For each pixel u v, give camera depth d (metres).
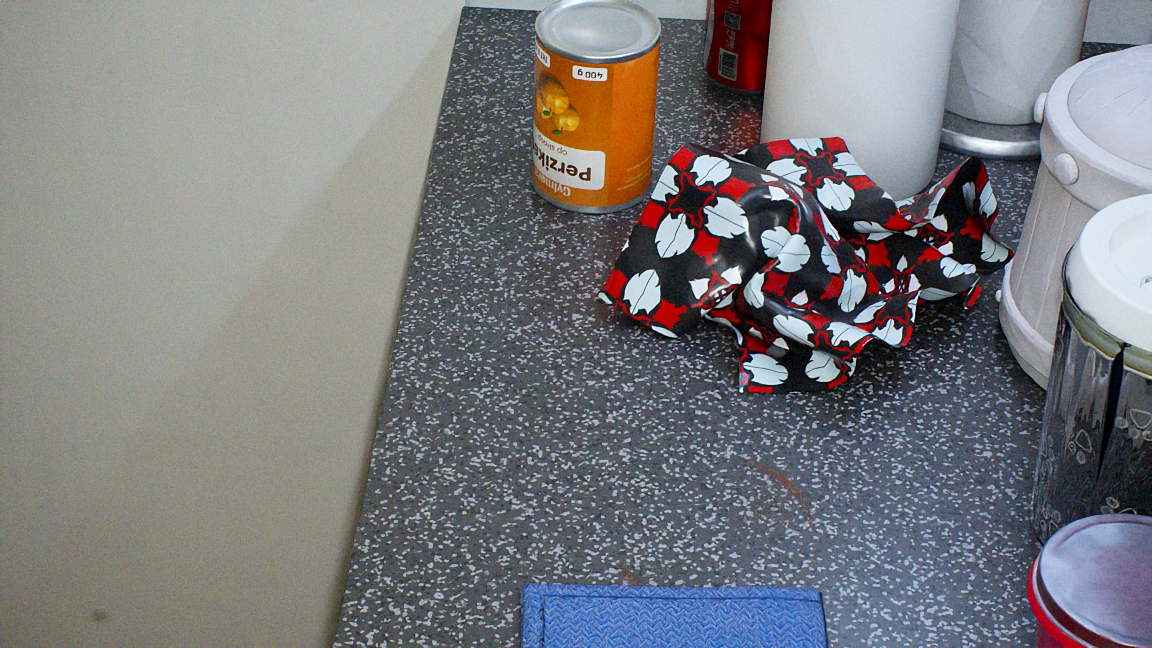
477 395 1.302
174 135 1.735
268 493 1.934
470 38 1.619
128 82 1.710
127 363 1.863
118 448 1.915
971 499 1.243
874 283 1.373
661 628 1.150
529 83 1.573
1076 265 1.129
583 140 1.419
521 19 1.642
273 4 1.665
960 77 1.517
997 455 1.273
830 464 1.263
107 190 1.767
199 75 1.703
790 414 1.296
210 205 1.769
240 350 1.848
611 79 1.394
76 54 1.699
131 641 2.043
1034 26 1.482
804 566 1.197
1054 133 1.254
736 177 1.334
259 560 1.978
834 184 1.397
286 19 1.672
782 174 1.398
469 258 1.407
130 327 1.842
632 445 1.271
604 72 1.391
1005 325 1.334
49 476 1.937
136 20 1.680
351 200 1.759
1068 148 1.242
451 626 1.154
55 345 1.857
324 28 1.674
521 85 1.570
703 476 1.252
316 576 1.984
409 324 1.352
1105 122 1.236
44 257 1.807
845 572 1.195
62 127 1.737
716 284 1.333
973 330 1.364
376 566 1.188
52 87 1.717
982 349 1.350
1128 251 1.154
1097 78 1.263
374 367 1.850
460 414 1.288
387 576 1.182
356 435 1.892
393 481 1.241
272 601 2.004
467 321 1.356
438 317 1.359
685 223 1.340
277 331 1.835
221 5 1.668
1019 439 1.285
